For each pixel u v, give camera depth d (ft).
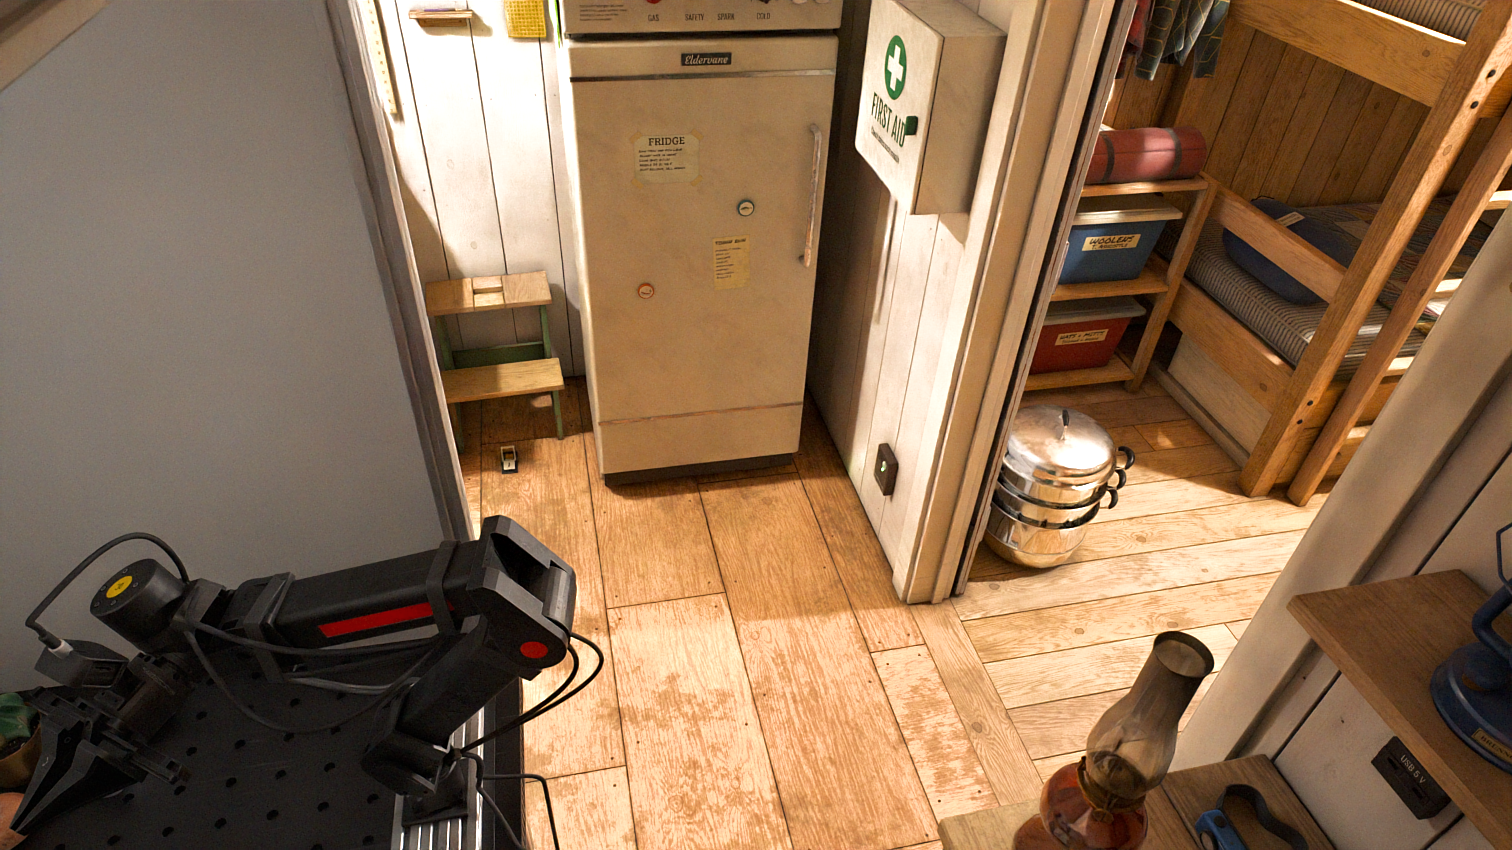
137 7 2.287
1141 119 9.995
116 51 2.339
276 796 3.390
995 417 6.791
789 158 7.030
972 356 6.356
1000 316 6.180
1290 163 10.809
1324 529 3.387
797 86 6.684
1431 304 9.174
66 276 2.675
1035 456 7.670
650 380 8.090
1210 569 8.523
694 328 7.839
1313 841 3.559
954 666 7.545
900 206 7.233
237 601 2.627
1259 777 3.767
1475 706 2.388
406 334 2.934
